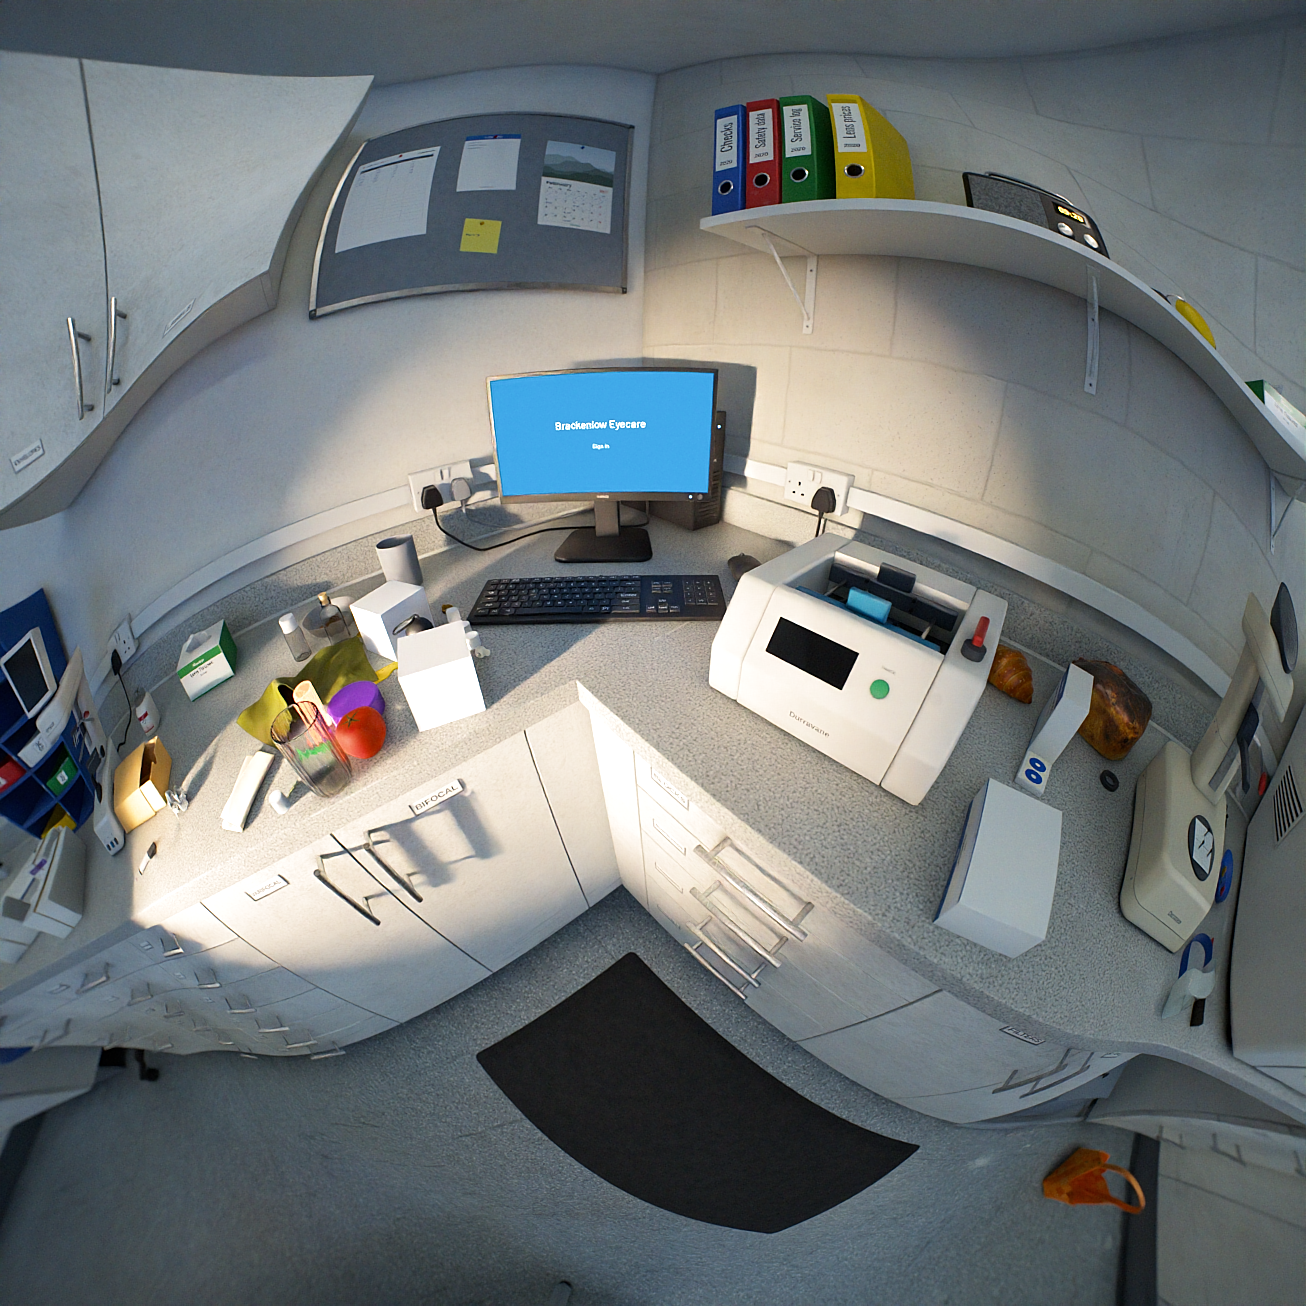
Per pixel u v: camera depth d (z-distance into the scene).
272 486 0.590
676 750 0.476
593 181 0.671
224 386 0.391
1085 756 0.442
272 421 0.529
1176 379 0.236
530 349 0.863
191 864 0.219
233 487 0.517
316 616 0.657
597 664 0.599
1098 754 0.441
